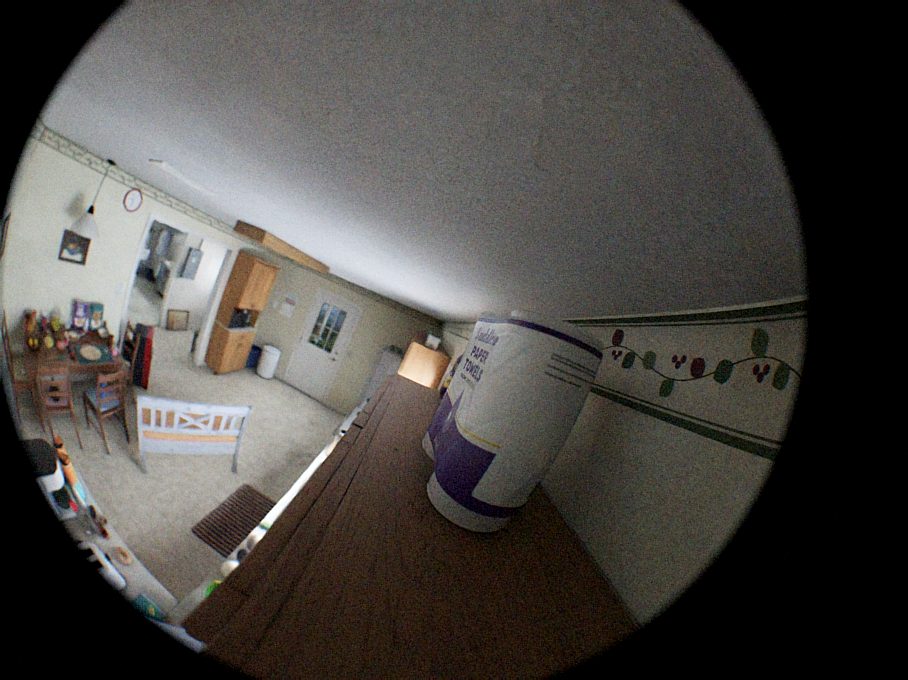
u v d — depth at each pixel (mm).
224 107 189
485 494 178
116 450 915
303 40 95
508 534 173
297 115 192
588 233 189
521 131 126
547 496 265
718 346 105
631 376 241
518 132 128
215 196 897
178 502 1043
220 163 407
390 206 356
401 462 278
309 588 72
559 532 174
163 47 65
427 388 712
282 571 77
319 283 4810
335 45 99
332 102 162
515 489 173
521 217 229
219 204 1136
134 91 120
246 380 3905
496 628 51
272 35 89
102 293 1350
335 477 202
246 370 4254
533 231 243
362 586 87
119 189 1208
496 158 164
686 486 73
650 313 241
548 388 182
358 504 176
